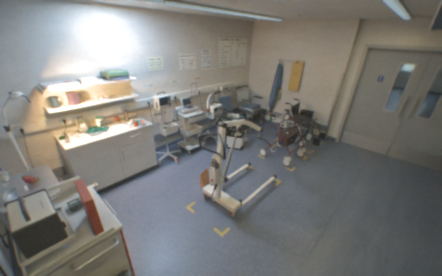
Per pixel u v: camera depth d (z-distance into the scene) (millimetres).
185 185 3387
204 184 3349
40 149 2849
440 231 2698
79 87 2948
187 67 4206
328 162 4138
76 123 2976
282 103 5434
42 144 2847
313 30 4402
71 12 2622
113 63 3172
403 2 2147
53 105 2635
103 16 2883
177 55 3949
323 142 4934
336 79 4405
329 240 2533
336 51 4242
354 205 3081
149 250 2352
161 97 3430
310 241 2513
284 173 3761
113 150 3047
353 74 4296
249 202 3078
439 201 3208
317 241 2516
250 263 2249
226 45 4796
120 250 1605
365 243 2509
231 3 2557
